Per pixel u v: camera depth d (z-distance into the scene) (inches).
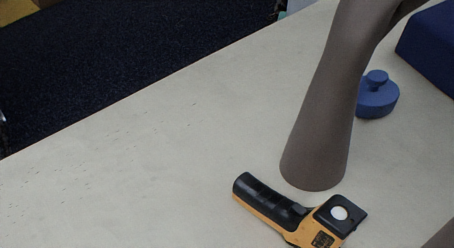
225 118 25.71
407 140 22.20
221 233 21.01
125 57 88.02
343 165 20.47
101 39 93.74
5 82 90.99
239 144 24.26
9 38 101.82
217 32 87.08
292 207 18.72
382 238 19.26
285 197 19.70
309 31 29.11
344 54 14.86
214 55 29.49
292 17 30.41
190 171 23.77
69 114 80.65
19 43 99.50
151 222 22.21
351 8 14.03
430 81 24.06
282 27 29.93
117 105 28.33
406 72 25.09
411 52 24.79
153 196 23.22
